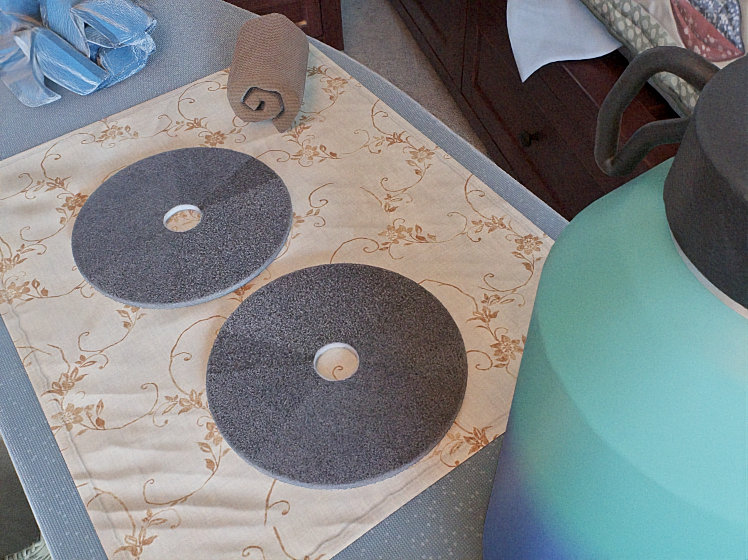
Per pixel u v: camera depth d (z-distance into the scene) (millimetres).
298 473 366
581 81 1131
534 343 197
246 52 532
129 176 517
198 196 501
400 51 1979
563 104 1201
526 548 247
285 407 390
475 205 494
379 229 483
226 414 390
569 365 176
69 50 567
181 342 429
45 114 580
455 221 485
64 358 424
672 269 159
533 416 205
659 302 159
